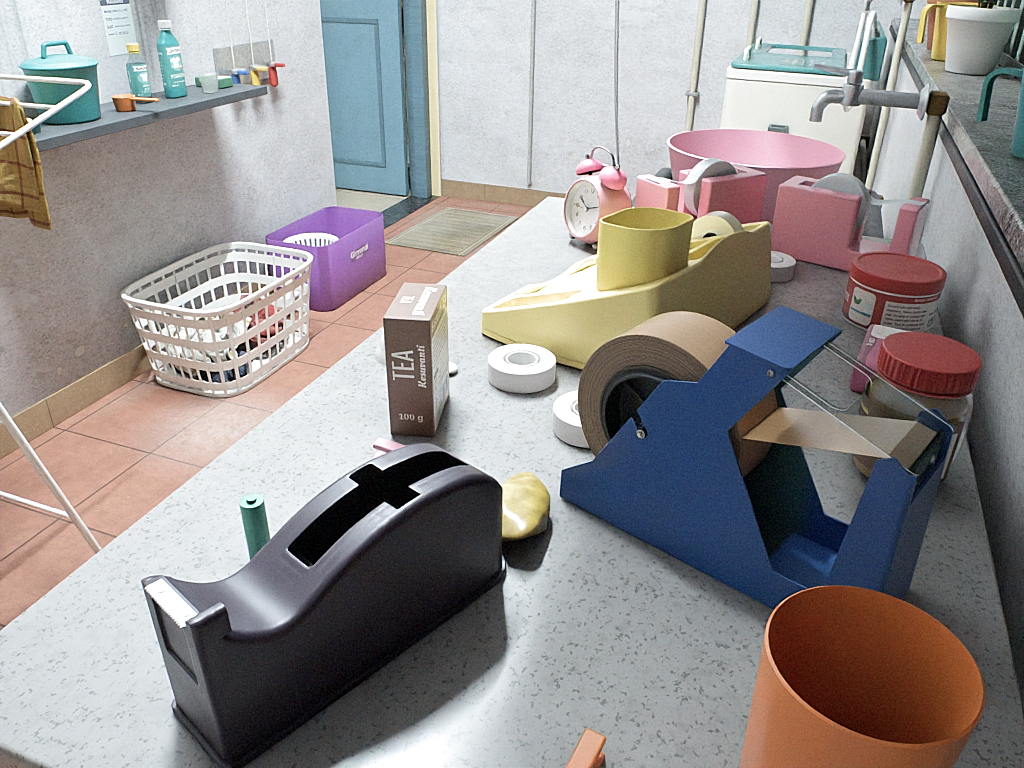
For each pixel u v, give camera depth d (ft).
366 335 9.062
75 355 7.362
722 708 1.336
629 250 2.226
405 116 13.408
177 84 7.320
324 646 1.276
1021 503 1.954
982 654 1.445
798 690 1.161
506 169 13.481
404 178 13.820
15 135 4.445
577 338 2.345
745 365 1.404
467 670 1.399
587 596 1.564
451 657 1.424
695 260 2.395
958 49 5.359
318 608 1.235
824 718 0.889
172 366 7.722
